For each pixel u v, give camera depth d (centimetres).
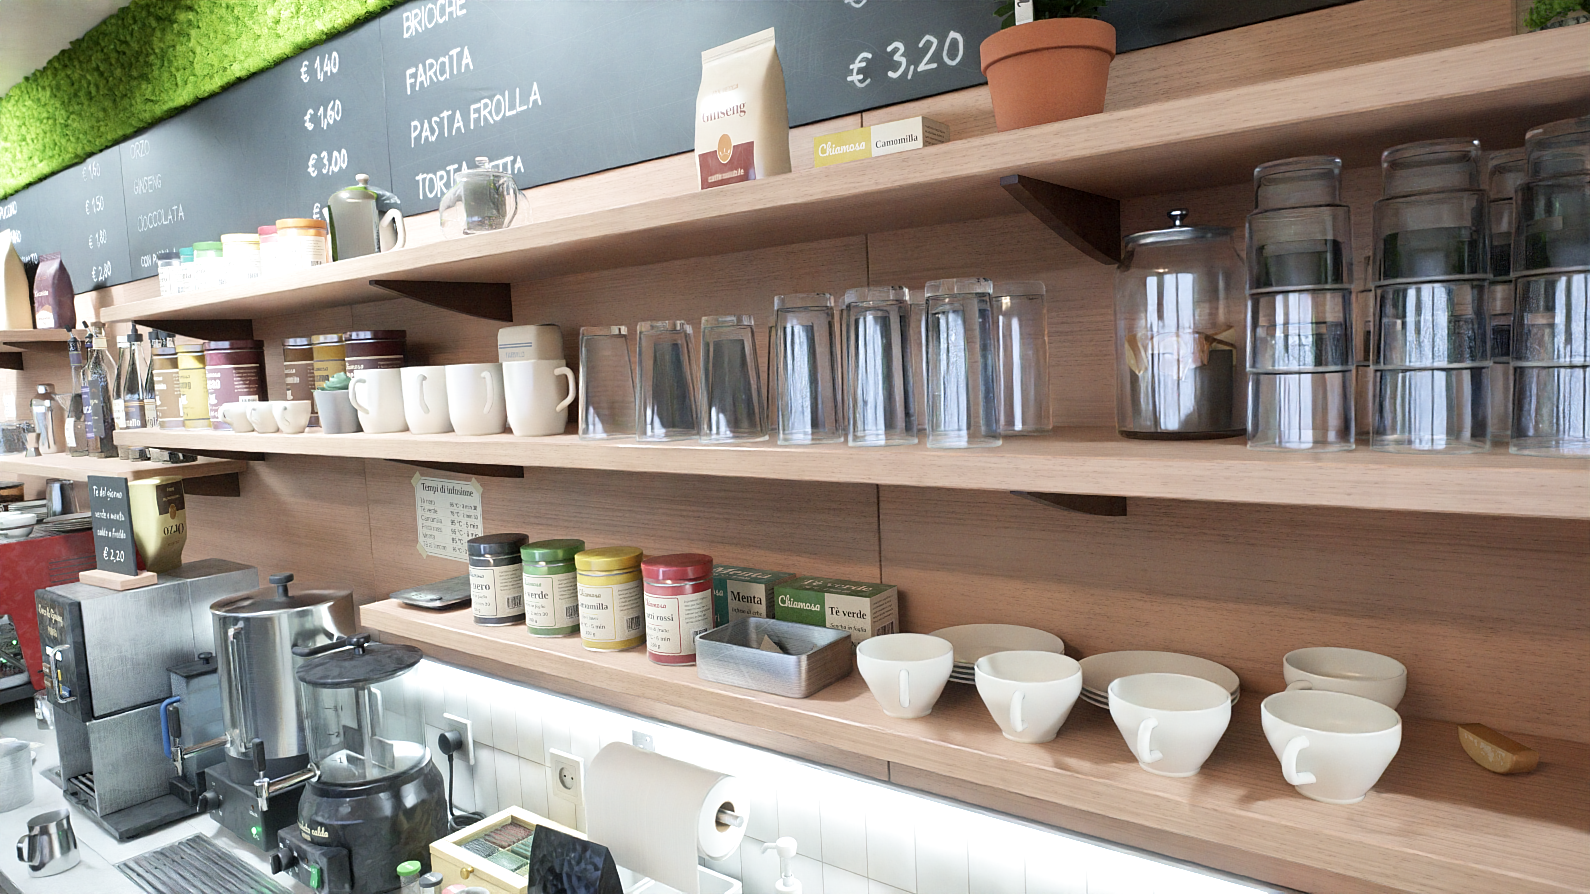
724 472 101.0
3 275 297.5
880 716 95.0
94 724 186.8
